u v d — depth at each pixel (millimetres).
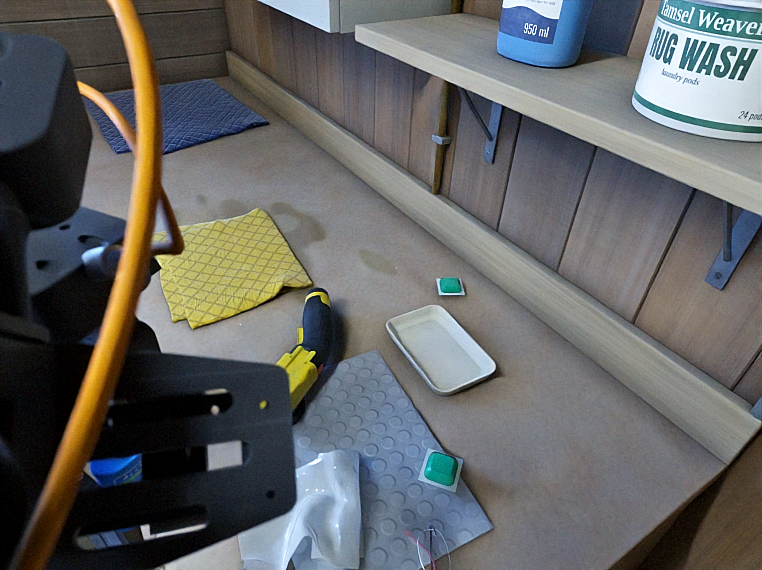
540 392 731
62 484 75
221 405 156
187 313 829
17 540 96
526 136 781
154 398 158
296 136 1449
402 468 624
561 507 595
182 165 1280
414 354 778
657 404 705
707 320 628
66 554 126
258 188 1196
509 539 564
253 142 1407
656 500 606
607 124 428
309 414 684
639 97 447
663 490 617
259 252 970
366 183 1232
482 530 567
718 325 619
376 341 803
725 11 361
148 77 93
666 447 665
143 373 139
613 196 684
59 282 157
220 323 827
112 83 1698
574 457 648
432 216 1030
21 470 99
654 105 428
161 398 159
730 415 620
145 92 91
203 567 533
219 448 645
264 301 863
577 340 795
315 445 646
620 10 599
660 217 637
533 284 840
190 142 1372
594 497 607
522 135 787
